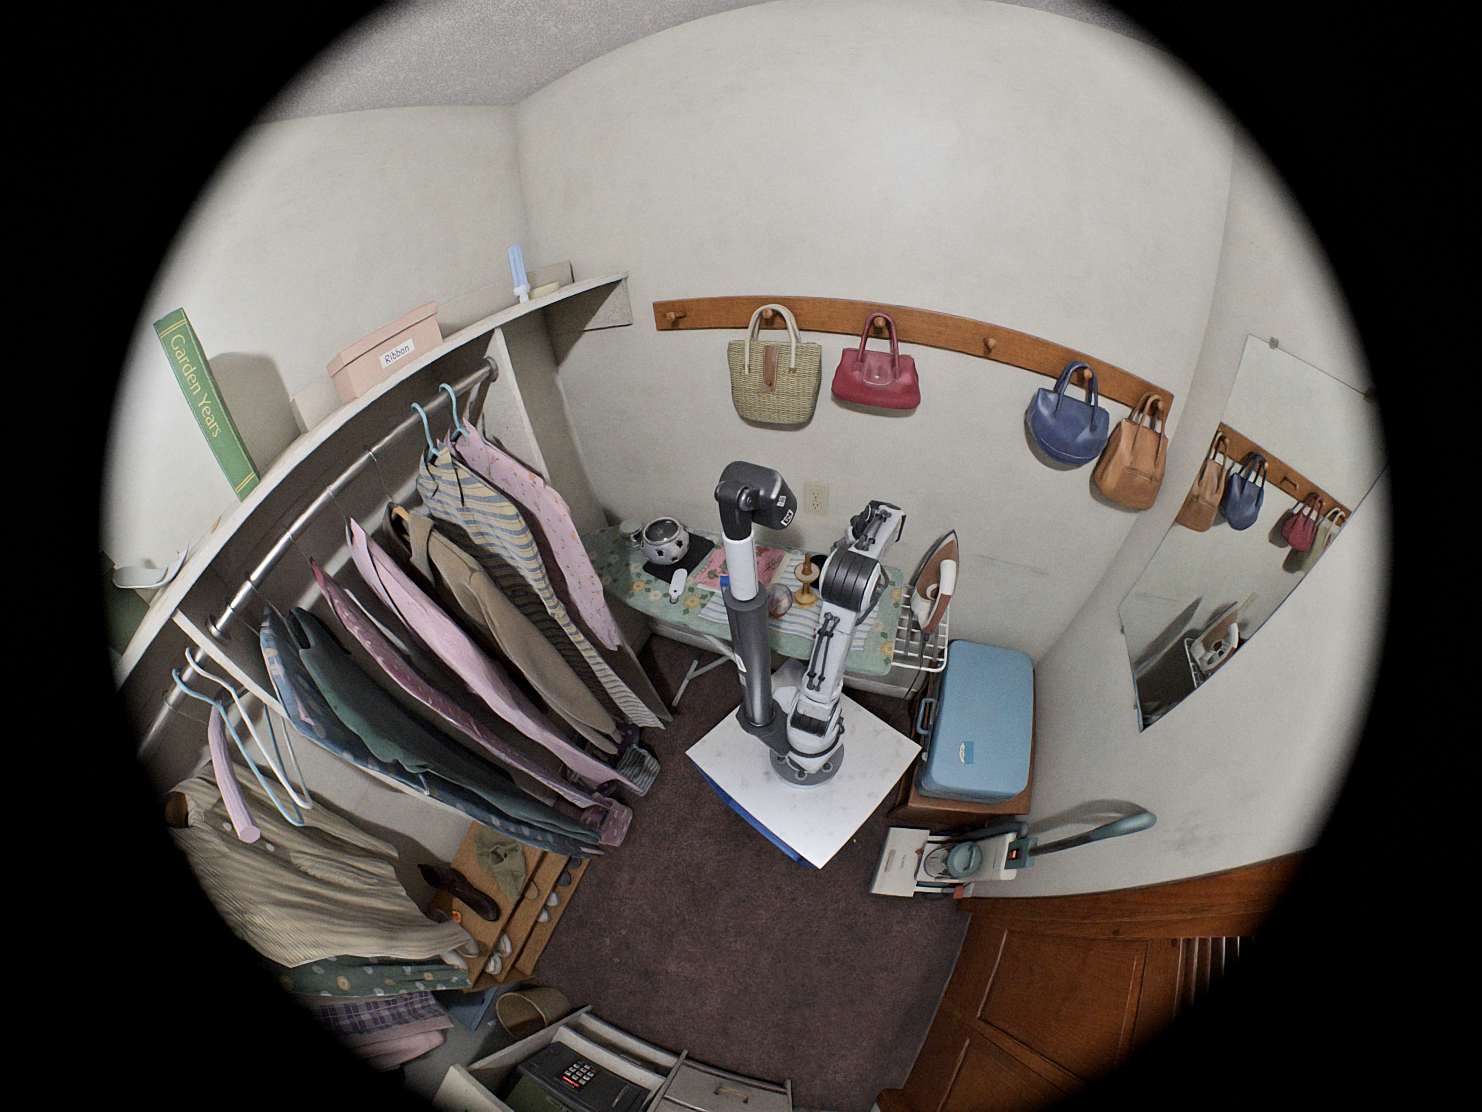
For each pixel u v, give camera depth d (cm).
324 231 24.7
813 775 76.0
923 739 113.6
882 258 64.5
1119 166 22.6
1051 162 31.5
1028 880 62.1
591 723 79.7
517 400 67.2
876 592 46.2
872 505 68.9
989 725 97.2
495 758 107.7
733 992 73.4
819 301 75.0
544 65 31.4
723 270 77.9
